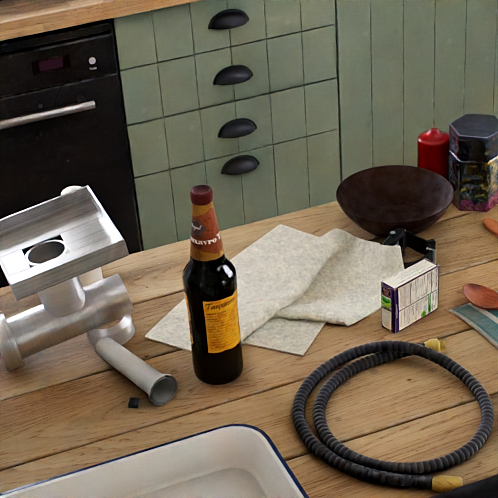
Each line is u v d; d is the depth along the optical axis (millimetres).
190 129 3100
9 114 2890
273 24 3046
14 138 2924
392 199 1992
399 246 1776
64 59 2871
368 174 1992
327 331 1714
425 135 1970
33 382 1661
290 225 1958
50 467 1515
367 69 3208
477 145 1895
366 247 1870
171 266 1880
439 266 1705
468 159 1912
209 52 3019
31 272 1597
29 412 1607
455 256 1853
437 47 3255
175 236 3234
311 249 1844
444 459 1459
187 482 1474
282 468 1419
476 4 3236
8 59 2822
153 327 1746
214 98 3083
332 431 1537
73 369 1680
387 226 1856
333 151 3290
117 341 1702
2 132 2905
